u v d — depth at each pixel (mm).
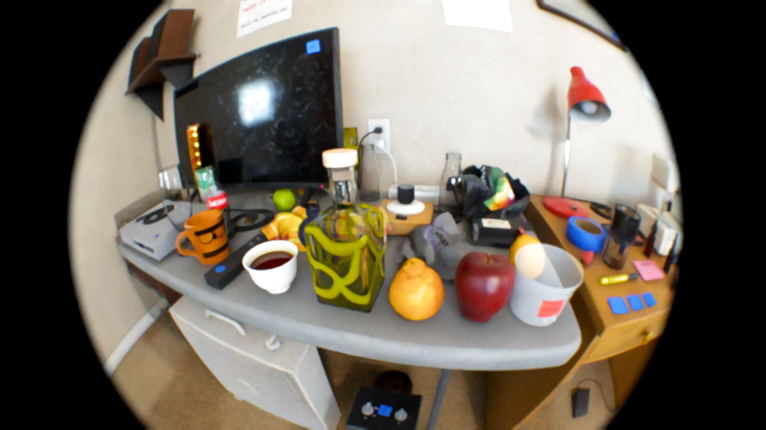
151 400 559
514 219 562
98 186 654
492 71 612
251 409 749
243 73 568
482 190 571
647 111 393
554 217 554
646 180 525
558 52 498
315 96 561
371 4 594
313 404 539
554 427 531
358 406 609
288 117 600
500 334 276
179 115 682
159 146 1086
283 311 333
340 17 636
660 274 245
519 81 599
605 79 457
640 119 437
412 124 754
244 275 409
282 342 533
